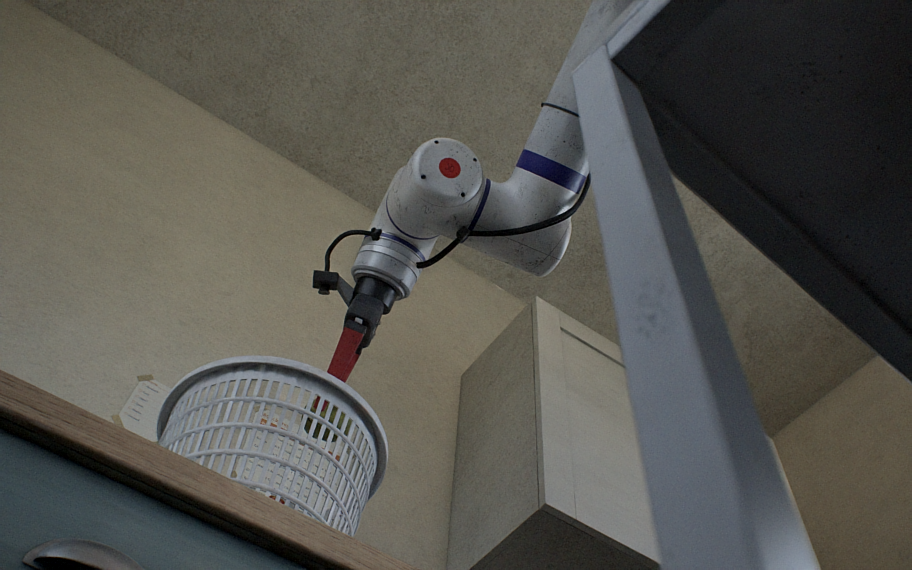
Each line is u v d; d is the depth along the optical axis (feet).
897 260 1.689
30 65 6.682
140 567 2.086
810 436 9.097
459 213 3.683
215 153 7.343
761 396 9.282
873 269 1.703
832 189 1.610
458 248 8.437
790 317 8.679
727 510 0.593
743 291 8.534
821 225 1.654
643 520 5.337
